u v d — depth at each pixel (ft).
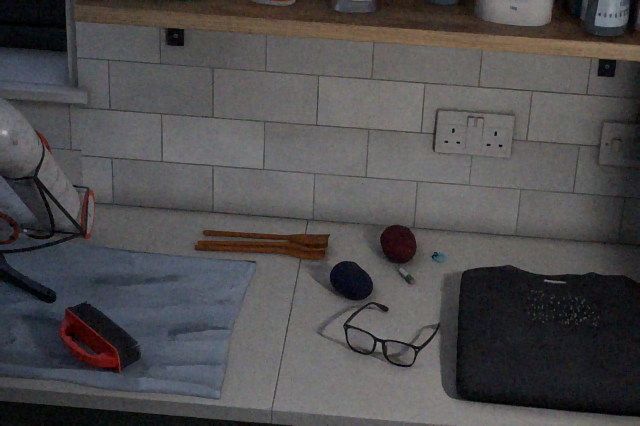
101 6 7.519
